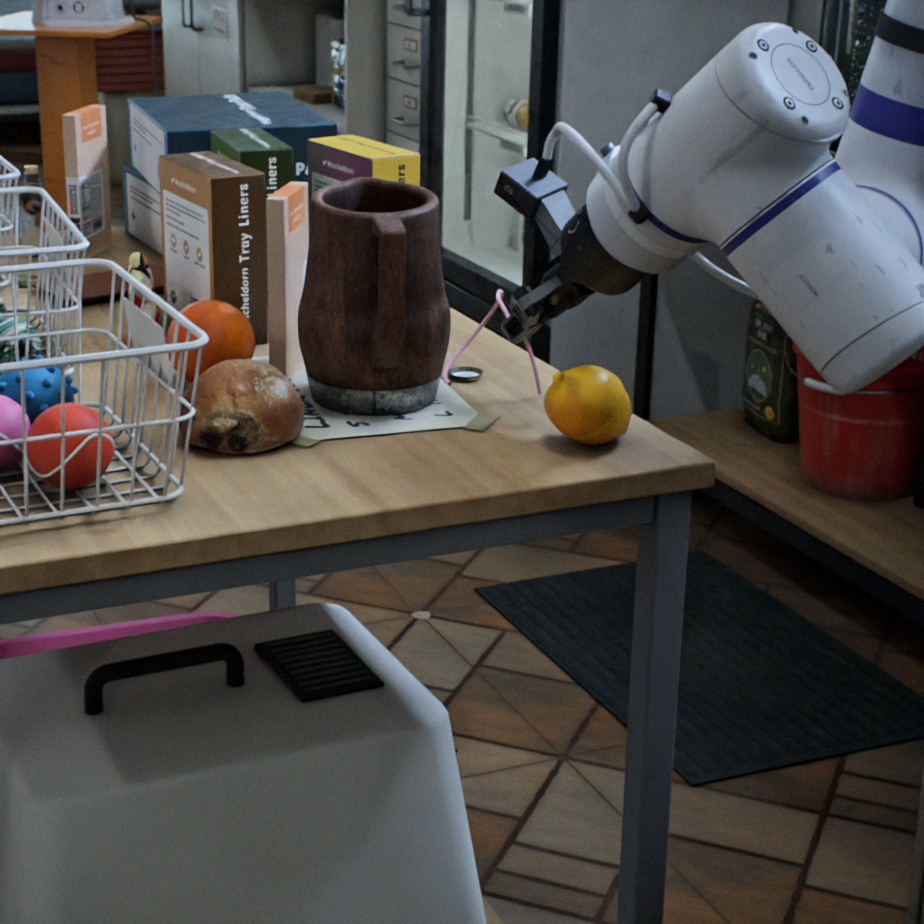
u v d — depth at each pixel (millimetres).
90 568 1195
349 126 4594
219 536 1223
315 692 1530
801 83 1208
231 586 1258
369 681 1549
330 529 1253
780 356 3254
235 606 2951
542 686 2675
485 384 1547
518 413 1471
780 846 2261
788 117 1188
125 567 1204
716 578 3044
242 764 1427
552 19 3296
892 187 1309
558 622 2876
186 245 1670
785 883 2183
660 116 1272
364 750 1467
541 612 2915
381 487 1307
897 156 1311
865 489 3012
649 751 1444
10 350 1532
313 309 1448
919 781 2415
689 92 1242
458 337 1689
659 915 1506
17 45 7352
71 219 1974
